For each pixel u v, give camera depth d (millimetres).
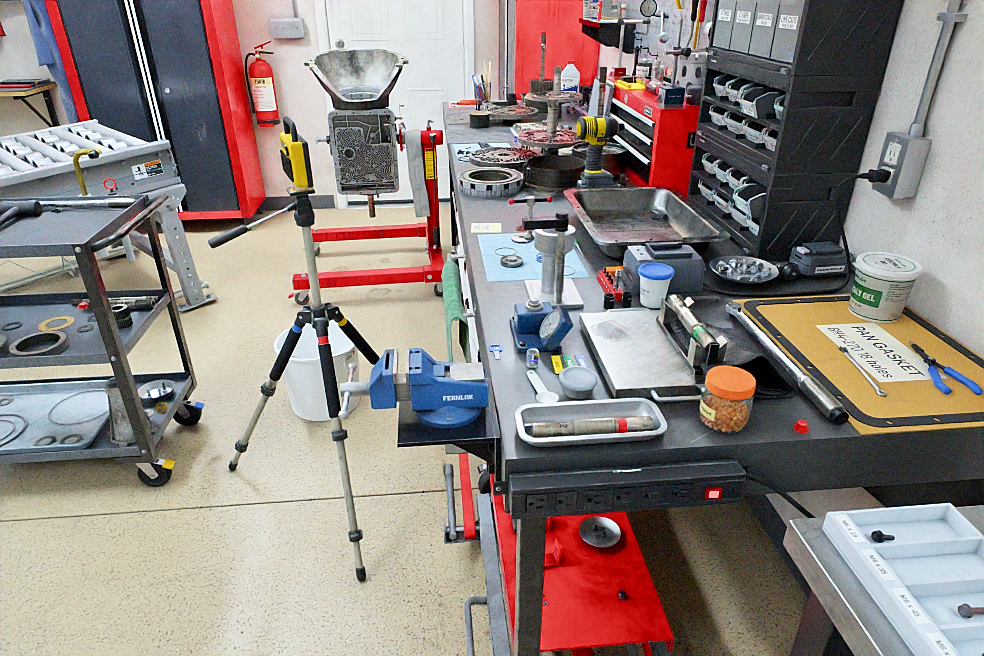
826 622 745
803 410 994
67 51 3674
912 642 607
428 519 1987
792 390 1028
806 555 725
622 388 999
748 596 1735
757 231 1567
